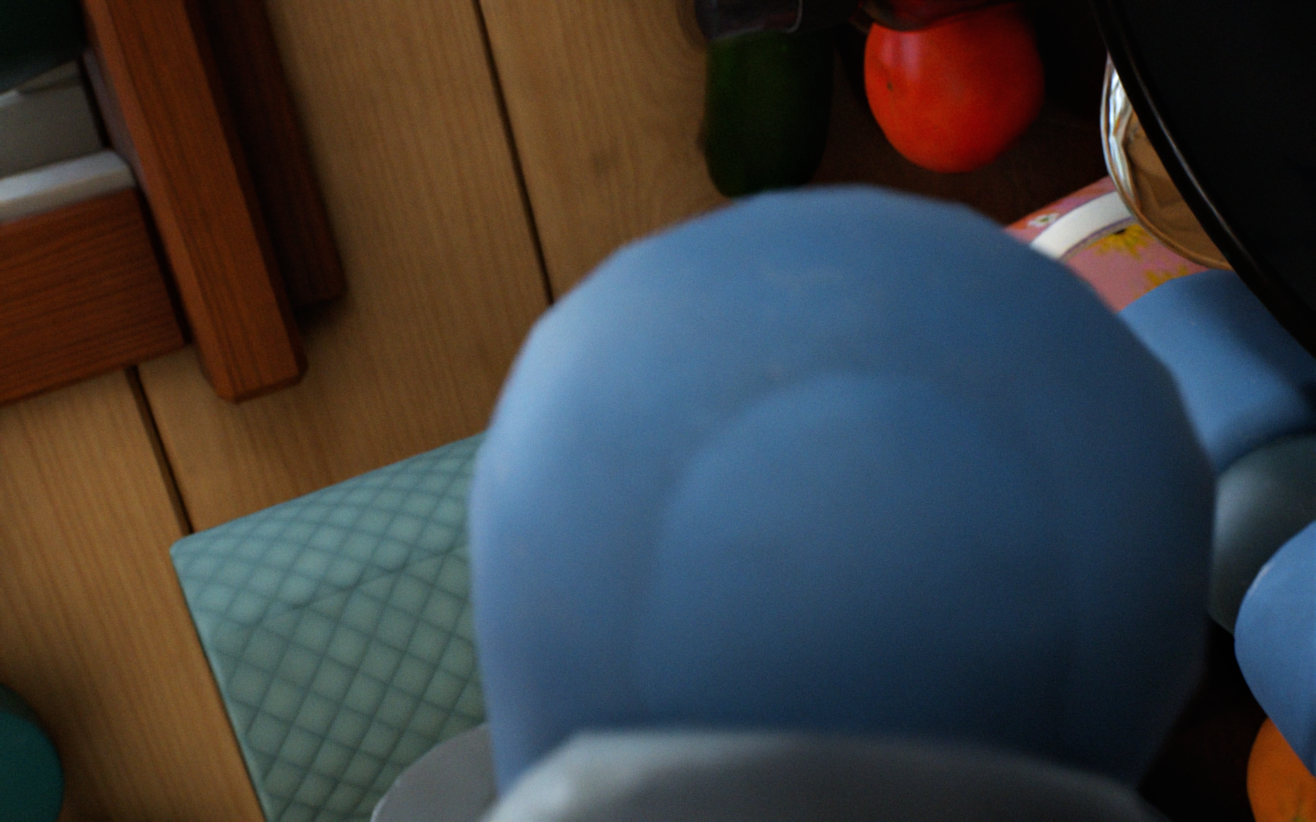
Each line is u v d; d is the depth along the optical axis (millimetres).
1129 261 382
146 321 574
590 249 657
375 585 464
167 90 528
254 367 562
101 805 628
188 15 526
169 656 625
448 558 471
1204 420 130
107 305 568
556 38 630
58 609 604
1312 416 127
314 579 467
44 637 604
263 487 625
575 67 636
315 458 631
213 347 556
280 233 589
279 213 587
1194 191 128
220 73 567
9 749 565
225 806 649
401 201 620
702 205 672
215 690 636
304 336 618
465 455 506
